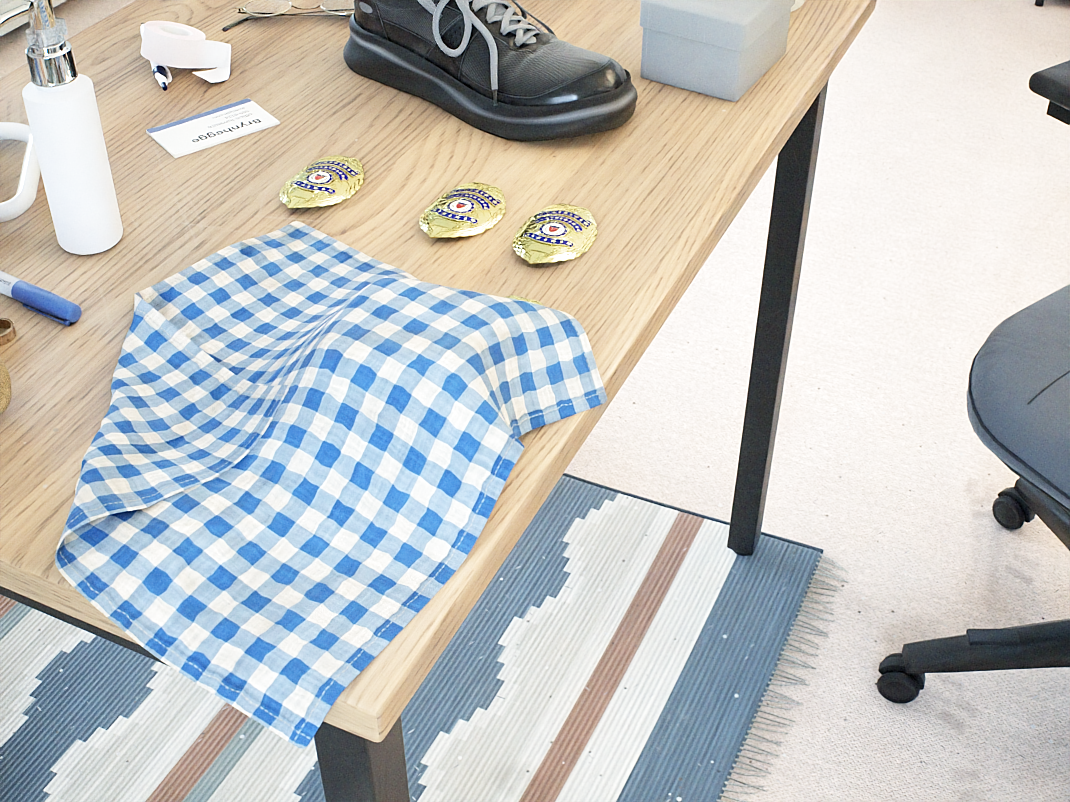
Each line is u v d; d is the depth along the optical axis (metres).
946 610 1.660
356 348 0.708
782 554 1.725
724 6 1.059
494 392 0.716
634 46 1.157
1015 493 1.751
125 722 1.496
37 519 0.695
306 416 0.704
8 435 0.747
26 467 0.726
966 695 1.557
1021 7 3.150
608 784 1.450
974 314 2.156
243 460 0.710
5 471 0.723
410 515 0.689
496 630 1.617
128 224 0.920
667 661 1.585
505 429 0.690
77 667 1.555
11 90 1.078
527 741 1.492
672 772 1.463
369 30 1.081
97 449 0.701
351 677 0.618
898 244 2.314
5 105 1.057
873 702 1.548
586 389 0.778
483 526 0.685
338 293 0.855
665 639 1.612
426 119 1.045
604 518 1.770
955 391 2.000
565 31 1.178
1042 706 1.545
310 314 0.836
